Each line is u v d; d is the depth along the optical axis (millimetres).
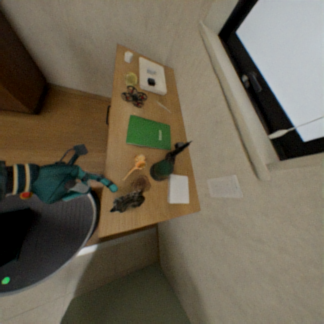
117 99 461
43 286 628
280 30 330
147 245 917
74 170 228
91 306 596
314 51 269
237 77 399
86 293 679
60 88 1046
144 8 642
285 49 318
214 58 392
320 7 263
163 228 827
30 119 880
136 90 501
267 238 242
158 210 370
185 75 601
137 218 334
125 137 414
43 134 881
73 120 1017
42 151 841
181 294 561
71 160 230
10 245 464
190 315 487
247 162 286
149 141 441
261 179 247
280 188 225
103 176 307
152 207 365
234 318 304
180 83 652
